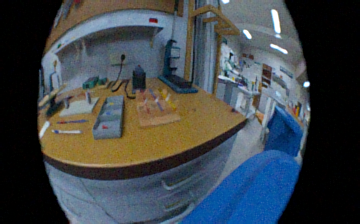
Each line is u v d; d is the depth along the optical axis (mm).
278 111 519
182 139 204
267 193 63
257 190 82
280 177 63
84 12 271
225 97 1090
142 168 147
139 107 220
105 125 195
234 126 259
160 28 532
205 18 719
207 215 80
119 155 144
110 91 412
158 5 552
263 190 74
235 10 2015
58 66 252
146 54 671
